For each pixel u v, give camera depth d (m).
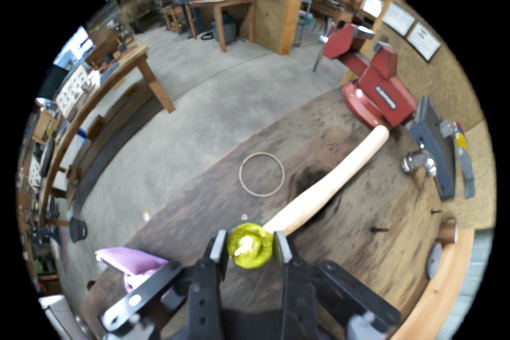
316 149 0.282
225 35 1.382
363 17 1.203
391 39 0.342
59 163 0.438
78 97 0.409
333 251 0.250
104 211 1.126
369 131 0.298
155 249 0.242
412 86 0.518
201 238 0.250
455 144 0.324
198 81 1.406
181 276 0.069
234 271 0.242
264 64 1.474
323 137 0.288
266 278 0.241
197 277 0.065
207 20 1.594
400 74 0.547
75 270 0.915
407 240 0.253
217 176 0.268
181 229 0.251
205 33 1.640
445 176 0.304
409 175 0.284
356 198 0.268
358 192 0.270
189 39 1.665
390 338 0.207
